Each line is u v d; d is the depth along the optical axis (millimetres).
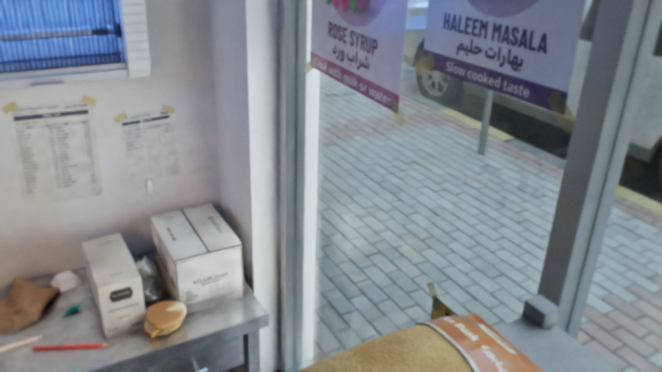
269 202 1602
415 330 472
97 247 1508
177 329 1454
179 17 1557
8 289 1579
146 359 1382
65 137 1530
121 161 1630
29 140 1489
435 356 441
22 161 1500
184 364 1483
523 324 663
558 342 637
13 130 1462
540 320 656
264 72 1445
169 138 1673
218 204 1838
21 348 1375
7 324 1438
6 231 1549
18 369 1313
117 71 1418
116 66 1419
